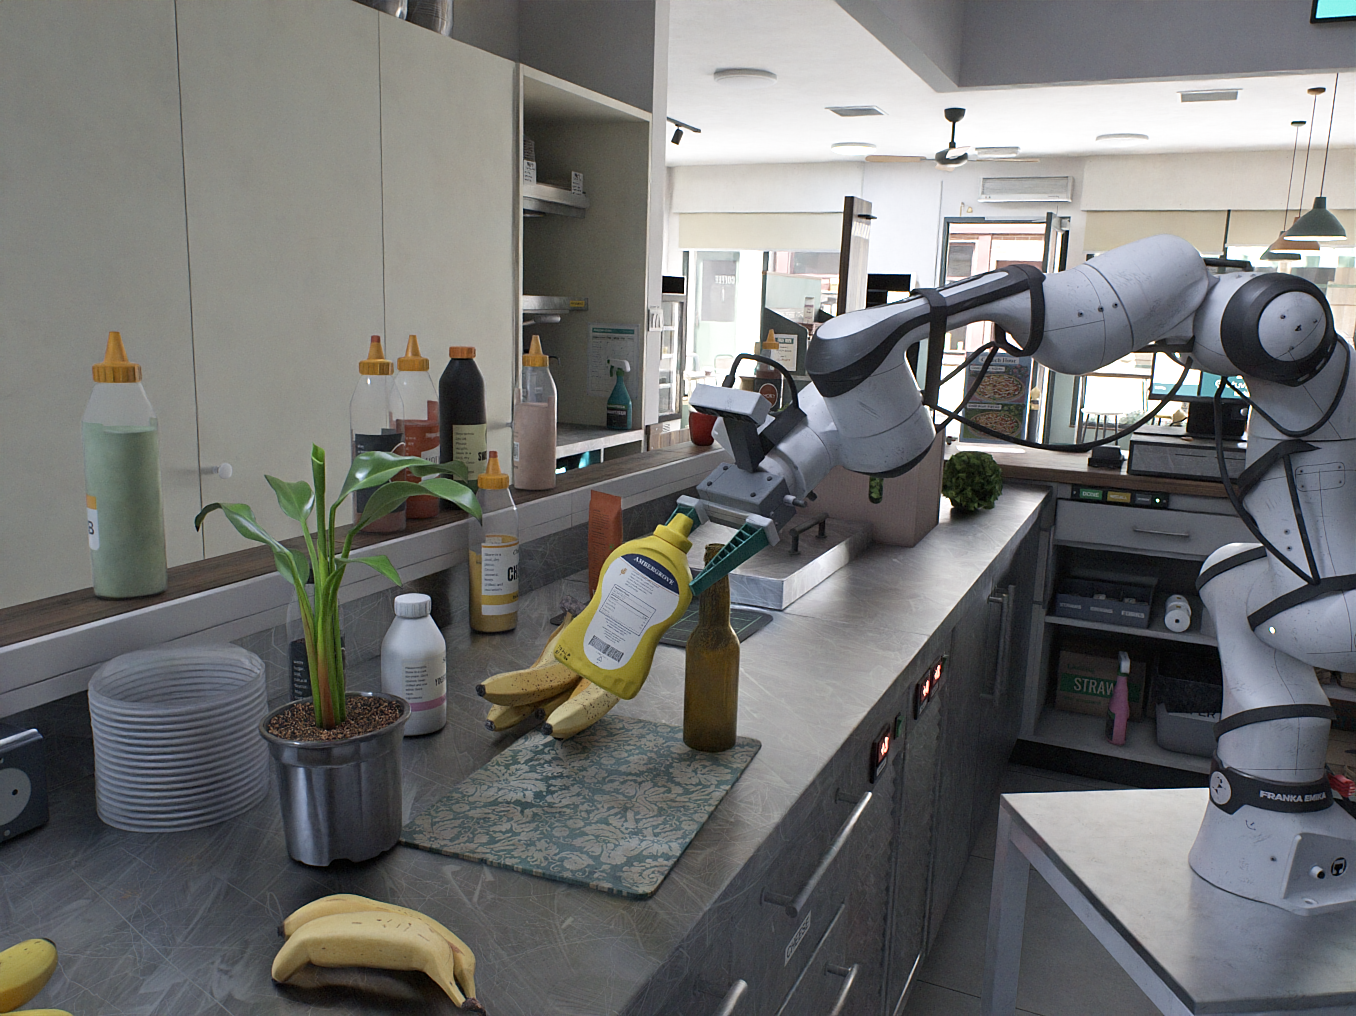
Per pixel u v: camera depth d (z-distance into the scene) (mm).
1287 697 1217
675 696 1376
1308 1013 1070
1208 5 3030
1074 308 1104
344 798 925
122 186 2097
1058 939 2458
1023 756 3395
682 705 1346
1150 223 8733
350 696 1019
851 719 1318
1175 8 3064
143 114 2121
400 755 974
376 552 1445
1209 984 1074
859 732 1316
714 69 6022
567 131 4178
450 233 3030
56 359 2012
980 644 2321
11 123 1890
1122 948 1180
